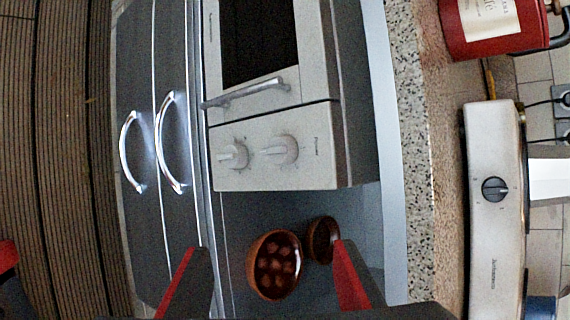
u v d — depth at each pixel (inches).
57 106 30.59
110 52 35.08
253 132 19.08
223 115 20.84
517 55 20.68
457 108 16.04
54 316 28.83
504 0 12.77
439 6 15.03
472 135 15.29
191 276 4.46
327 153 15.83
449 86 14.99
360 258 4.85
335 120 15.86
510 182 14.45
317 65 15.79
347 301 4.52
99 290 33.11
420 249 12.09
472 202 15.50
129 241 31.79
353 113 17.13
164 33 24.27
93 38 33.51
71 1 31.14
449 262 13.49
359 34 18.36
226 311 23.02
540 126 28.78
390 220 14.03
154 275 28.41
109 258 34.50
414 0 11.89
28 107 28.22
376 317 2.93
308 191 31.14
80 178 32.48
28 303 22.02
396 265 13.95
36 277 27.95
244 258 24.71
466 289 16.74
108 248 34.47
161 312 3.63
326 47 15.65
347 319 2.94
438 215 12.14
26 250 27.46
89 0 33.47
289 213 28.93
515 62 29.75
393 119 13.60
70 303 30.38
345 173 16.32
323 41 15.51
